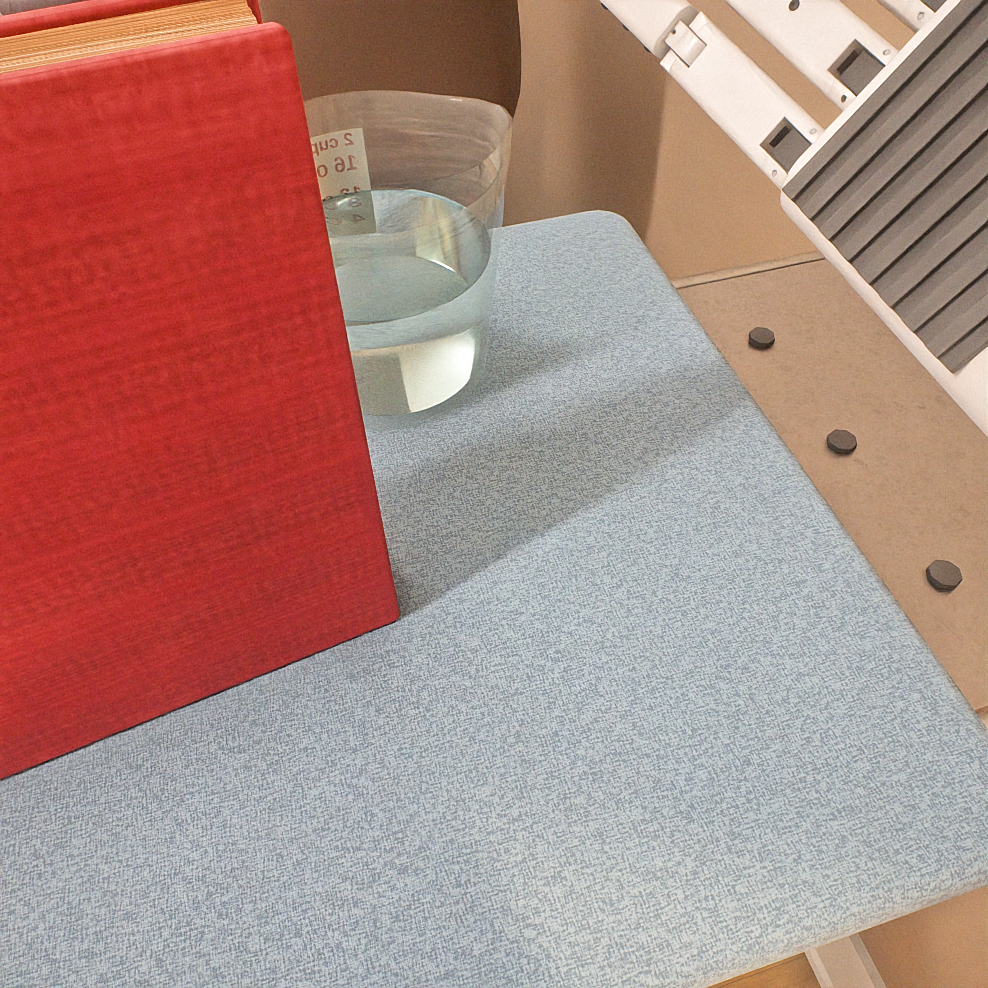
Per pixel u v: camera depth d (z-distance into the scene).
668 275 1.026
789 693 0.293
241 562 0.252
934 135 0.159
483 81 0.702
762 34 0.199
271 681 0.298
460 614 0.315
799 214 0.185
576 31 1.129
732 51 0.202
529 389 0.392
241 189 0.171
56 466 0.199
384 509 0.348
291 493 0.240
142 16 0.164
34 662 0.243
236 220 0.176
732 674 0.298
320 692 0.295
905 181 0.163
